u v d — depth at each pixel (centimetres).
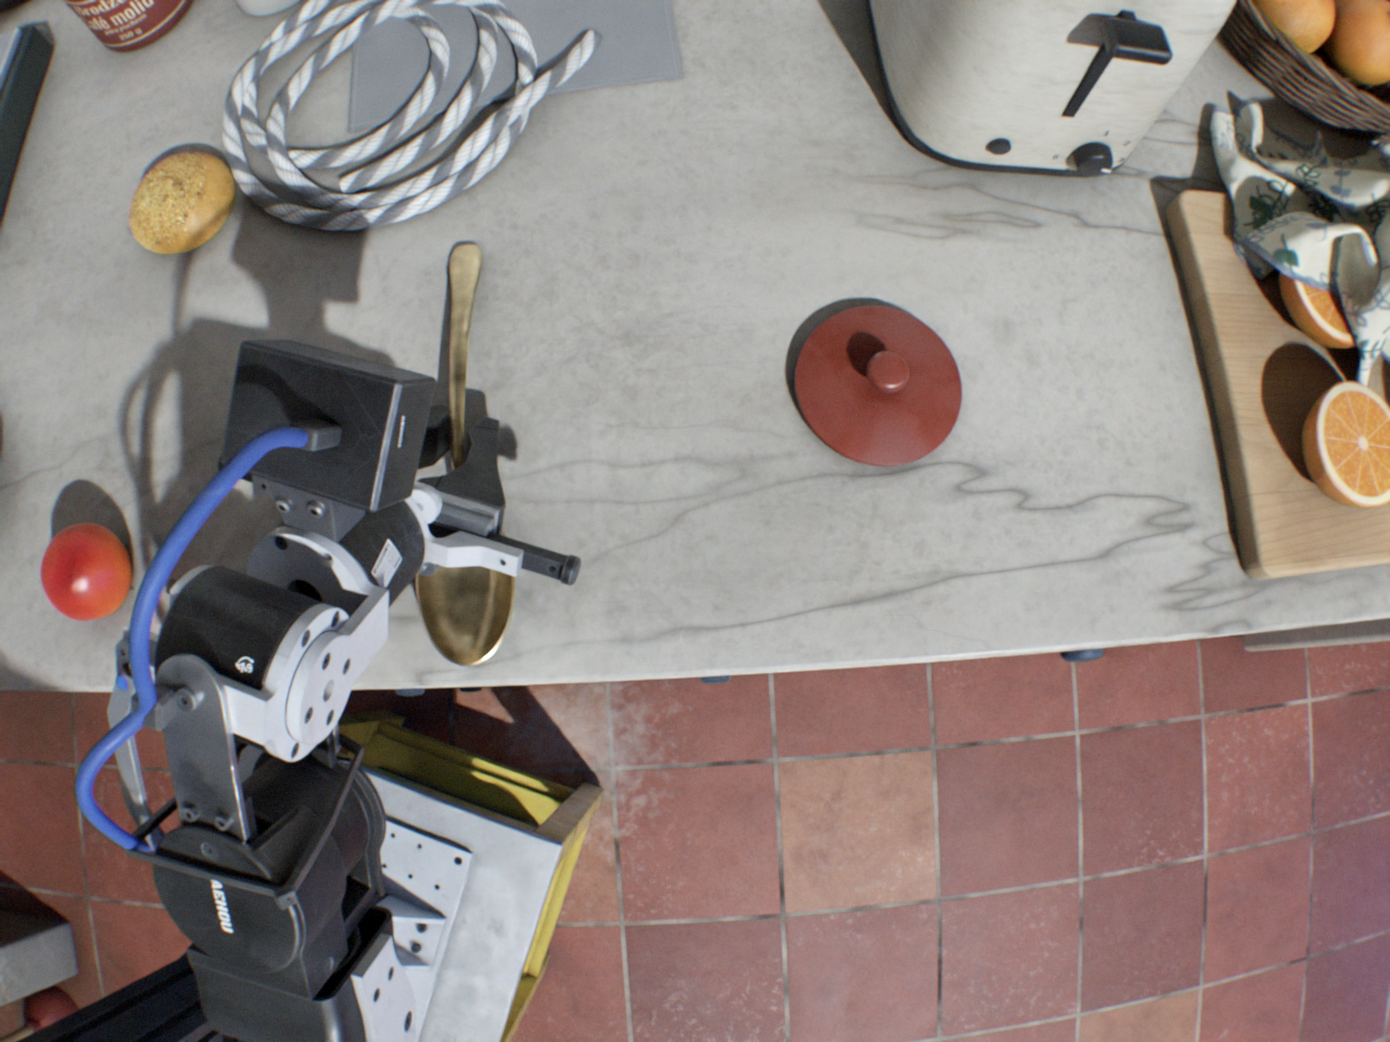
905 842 130.8
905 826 131.1
